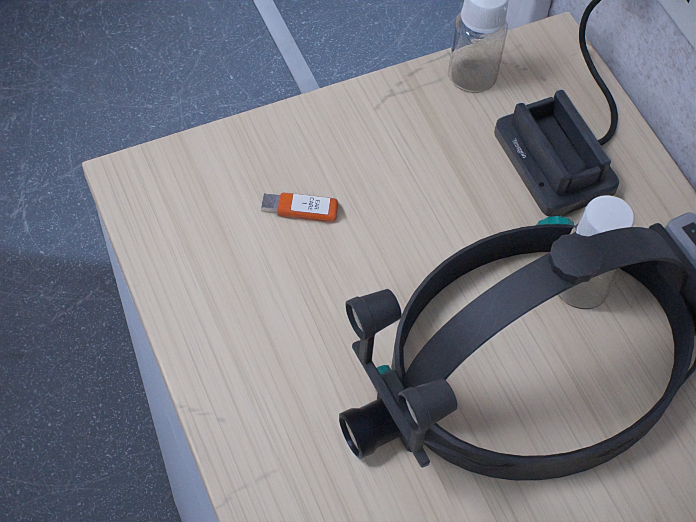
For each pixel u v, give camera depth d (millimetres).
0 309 1684
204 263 801
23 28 1965
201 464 725
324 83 1924
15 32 1960
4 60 1927
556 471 717
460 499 718
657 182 850
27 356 1646
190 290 789
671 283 768
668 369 770
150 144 852
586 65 906
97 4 1999
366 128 867
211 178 838
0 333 1663
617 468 732
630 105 887
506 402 754
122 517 1528
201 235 813
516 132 849
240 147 854
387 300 666
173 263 800
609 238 685
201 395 749
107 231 816
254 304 785
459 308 789
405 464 729
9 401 1609
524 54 910
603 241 682
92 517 1527
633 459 736
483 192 840
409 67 899
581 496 722
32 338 1661
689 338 749
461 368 765
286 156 851
